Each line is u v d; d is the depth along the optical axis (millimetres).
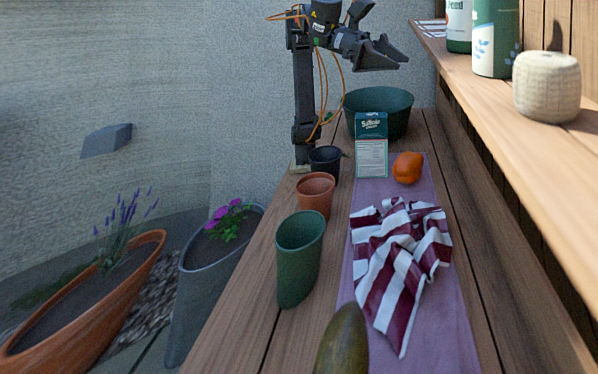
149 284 1709
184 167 1792
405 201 779
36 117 1745
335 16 627
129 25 1731
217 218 1503
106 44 1733
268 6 1759
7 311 1797
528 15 763
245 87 1780
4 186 1760
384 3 1788
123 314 1557
